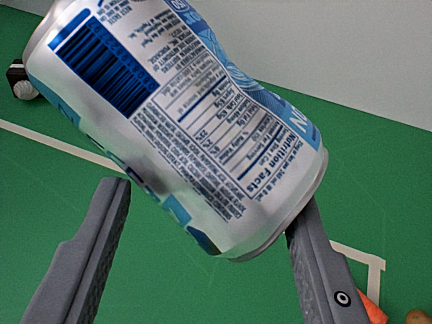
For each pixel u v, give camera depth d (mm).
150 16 132
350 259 460
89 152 548
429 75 595
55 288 102
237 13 650
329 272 118
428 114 637
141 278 420
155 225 470
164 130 130
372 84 640
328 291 112
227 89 135
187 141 129
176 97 128
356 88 655
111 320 385
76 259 112
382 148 612
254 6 631
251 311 404
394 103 647
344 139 619
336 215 506
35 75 134
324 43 626
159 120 129
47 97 144
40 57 129
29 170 515
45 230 452
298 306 413
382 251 472
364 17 577
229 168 128
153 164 136
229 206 130
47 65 129
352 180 555
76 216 469
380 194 540
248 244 132
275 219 130
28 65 133
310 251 126
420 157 604
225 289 419
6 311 382
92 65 128
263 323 396
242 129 130
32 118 589
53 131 573
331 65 646
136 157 138
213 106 129
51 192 492
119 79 128
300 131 143
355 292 113
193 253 447
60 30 125
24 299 392
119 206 136
